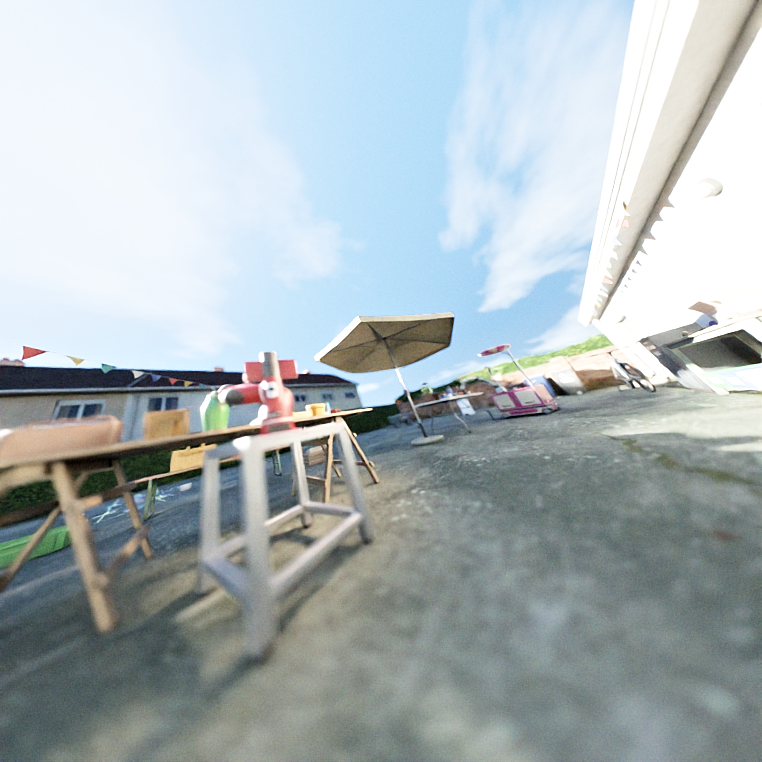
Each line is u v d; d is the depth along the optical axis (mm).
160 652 455
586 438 1357
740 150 1047
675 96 981
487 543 579
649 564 421
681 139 1181
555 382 5995
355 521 694
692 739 221
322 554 564
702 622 314
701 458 795
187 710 340
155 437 834
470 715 270
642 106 1068
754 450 773
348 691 321
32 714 383
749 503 525
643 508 588
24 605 764
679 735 225
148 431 865
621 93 1075
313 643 405
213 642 452
